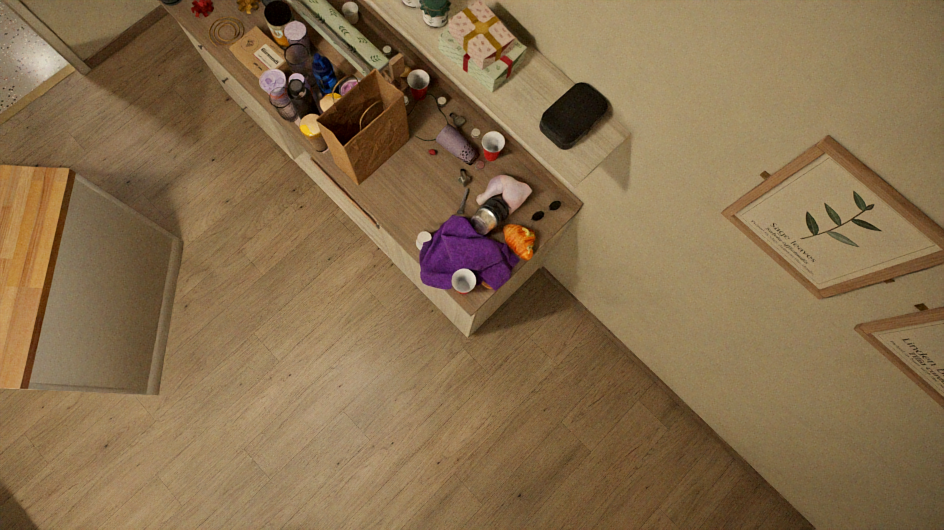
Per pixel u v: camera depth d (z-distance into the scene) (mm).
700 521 2677
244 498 2661
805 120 1065
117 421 2733
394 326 2870
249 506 2653
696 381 2432
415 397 2788
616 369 2840
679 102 1286
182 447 2710
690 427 2779
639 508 2685
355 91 1862
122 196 3007
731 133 1233
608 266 2262
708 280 1752
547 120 1451
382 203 2076
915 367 1310
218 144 3089
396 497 2676
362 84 1862
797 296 1470
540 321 2890
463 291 2002
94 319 2240
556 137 1455
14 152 3055
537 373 2827
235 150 3083
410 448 2730
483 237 1994
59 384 2056
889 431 1595
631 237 1935
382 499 2672
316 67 1974
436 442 2739
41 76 3166
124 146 3075
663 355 2508
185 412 2749
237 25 2238
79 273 2137
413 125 2154
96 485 2662
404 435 2744
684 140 1367
